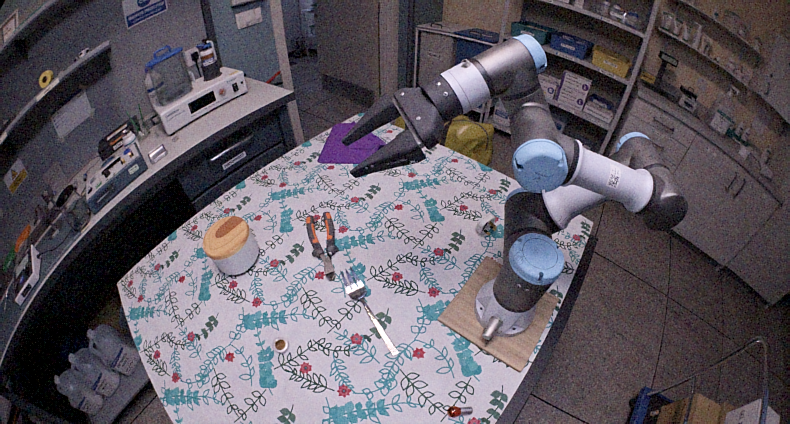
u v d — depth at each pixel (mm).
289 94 891
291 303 574
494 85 333
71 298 735
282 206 759
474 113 2682
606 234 1721
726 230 1303
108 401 645
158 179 621
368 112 398
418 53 2395
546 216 474
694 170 1322
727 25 787
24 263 257
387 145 347
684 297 1376
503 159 2187
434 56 2250
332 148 944
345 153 926
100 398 612
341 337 534
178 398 388
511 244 473
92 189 472
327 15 2192
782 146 856
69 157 579
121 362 732
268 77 1410
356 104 2713
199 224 699
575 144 301
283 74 1468
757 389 776
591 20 1605
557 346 1228
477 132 1820
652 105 1315
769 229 1008
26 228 378
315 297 588
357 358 509
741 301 1298
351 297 590
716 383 936
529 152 286
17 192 317
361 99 2625
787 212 828
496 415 442
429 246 694
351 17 2041
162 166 620
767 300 1152
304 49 4139
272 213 740
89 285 854
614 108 1923
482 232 712
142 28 634
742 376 898
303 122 2467
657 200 295
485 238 717
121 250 1027
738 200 1141
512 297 460
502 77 327
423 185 836
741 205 1135
